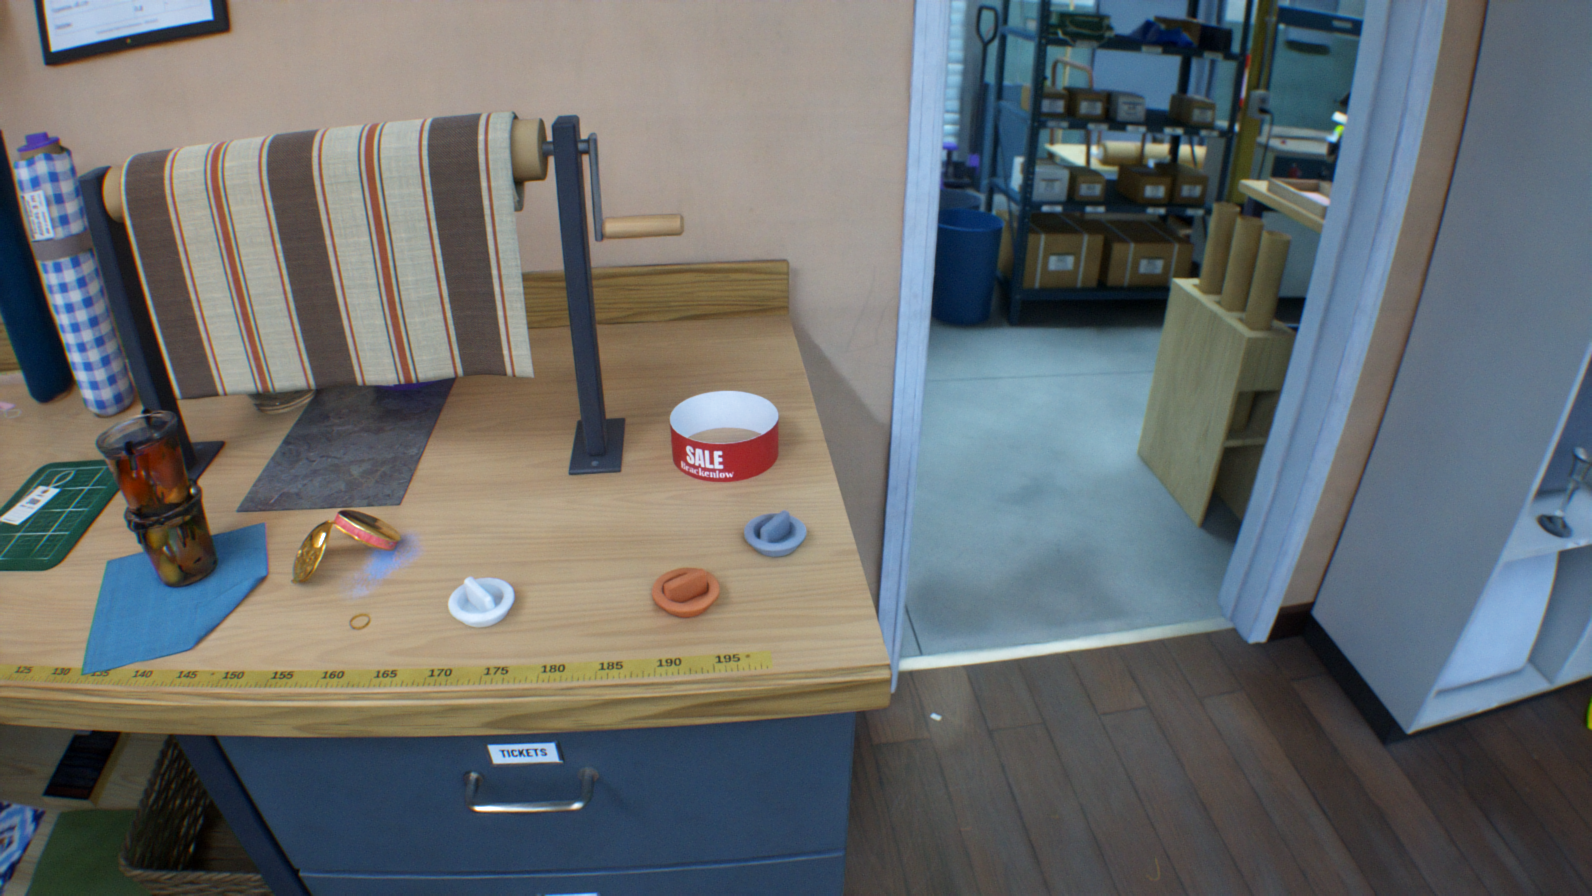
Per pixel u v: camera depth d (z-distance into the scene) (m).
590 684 0.723
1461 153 1.431
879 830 1.595
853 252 1.411
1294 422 1.816
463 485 0.976
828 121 1.301
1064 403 3.094
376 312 0.876
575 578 0.843
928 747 1.775
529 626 0.781
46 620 0.726
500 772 0.779
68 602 0.754
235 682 0.689
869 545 1.707
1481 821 1.508
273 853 0.837
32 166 0.895
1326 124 5.735
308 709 0.681
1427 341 1.581
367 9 1.114
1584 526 1.477
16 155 1.094
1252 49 3.293
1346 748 1.721
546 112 1.233
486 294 0.890
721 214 1.350
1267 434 2.328
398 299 0.872
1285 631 2.024
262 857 0.839
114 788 1.235
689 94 1.252
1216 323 2.296
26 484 0.927
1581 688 1.801
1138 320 3.784
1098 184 3.503
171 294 0.828
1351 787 1.627
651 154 1.288
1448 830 1.501
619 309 1.363
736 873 0.905
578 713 0.718
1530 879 1.364
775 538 0.887
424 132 0.812
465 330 0.912
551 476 0.997
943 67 1.272
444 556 0.863
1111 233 3.755
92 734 1.303
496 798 0.797
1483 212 1.397
